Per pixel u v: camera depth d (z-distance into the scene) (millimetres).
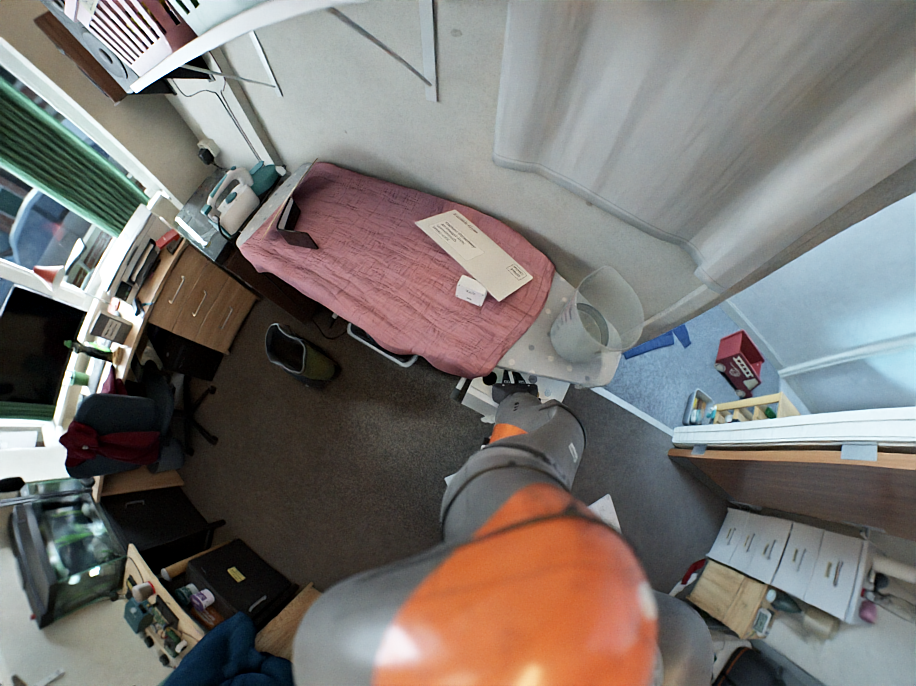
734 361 1177
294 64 310
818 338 820
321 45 262
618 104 190
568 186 355
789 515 706
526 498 141
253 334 1426
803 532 453
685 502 1165
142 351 993
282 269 537
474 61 257
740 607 534
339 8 184
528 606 59
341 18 124
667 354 1399
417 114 402
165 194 798
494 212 583
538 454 261
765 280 991
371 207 580
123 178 528
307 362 1044
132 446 547
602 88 185
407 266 540
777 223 149
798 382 1205
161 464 966
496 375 765
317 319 1445
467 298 501
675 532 1116
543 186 446
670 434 1279
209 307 1084
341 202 587
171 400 886
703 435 1018
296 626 665
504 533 106
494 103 323
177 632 334
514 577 74
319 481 1236
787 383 1322
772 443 556
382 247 551
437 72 296
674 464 1235
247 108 453
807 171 85
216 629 369
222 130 559
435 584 82
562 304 523
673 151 196
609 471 1247
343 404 1337
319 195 596
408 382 1366
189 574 603
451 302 521
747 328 1387
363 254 548
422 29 215
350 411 1329
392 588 86
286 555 1107
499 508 139
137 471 820
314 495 1216
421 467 1267
